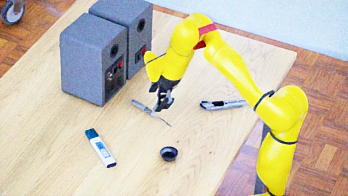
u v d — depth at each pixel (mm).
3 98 2810
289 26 4464
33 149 2650
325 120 3965
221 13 4522
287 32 4427
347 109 4024
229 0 4608
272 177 2566
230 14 4519
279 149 2518
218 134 2728
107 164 2597
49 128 2718
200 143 2697
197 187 2564
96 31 2720
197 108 2811
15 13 4340
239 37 3088
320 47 4349
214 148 2683
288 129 2399
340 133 3907
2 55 4208
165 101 2633
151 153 2657
